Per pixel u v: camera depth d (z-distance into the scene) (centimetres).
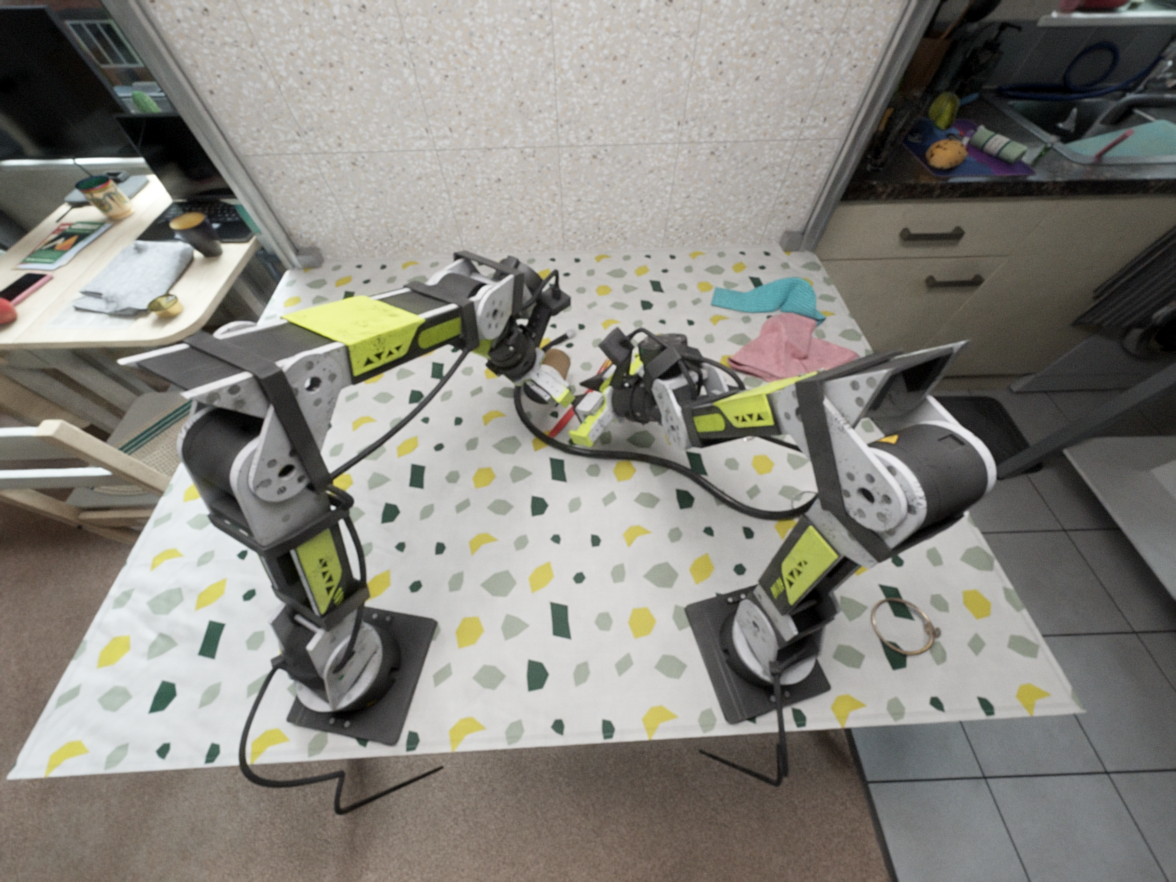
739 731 50.8
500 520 65.9
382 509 67.0
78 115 114.4
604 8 68.7
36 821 107.1
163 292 104.9
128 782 111.3
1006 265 125.7
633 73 76.0
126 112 114.4
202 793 110.0
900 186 103.1
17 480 89.0
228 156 80.5
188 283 108.4
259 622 57.9
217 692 53.3
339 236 99.0
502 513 66.5
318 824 106.5
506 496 68.1
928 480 22.6
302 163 85.6
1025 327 147.6
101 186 118.2
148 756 49.8
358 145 83.4
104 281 105.6
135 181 135.0
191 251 112.8
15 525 151.2
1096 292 134.6
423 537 64.4
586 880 100.7
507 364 54.0
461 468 71.0
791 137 86.1
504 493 68.4
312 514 32.3
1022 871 101.2
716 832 105.3
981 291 133.6
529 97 78.2
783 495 68.0
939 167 105.2
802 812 107.3
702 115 82.0
